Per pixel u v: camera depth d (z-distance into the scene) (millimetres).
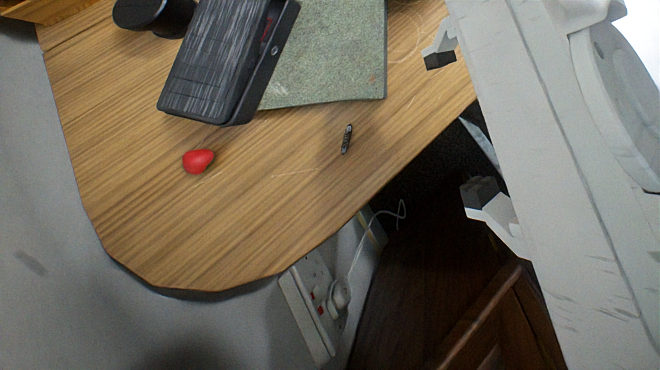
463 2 134
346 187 284
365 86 297
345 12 331
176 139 296
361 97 292
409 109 316
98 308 257
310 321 418
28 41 354
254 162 290
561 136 96
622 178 84
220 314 339
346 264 609
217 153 292
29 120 303
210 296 342
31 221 257
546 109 101
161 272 252
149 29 300
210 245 261
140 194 276
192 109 242
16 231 245
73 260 263
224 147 295
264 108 285
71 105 307
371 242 763
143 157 289
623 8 106
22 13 312
